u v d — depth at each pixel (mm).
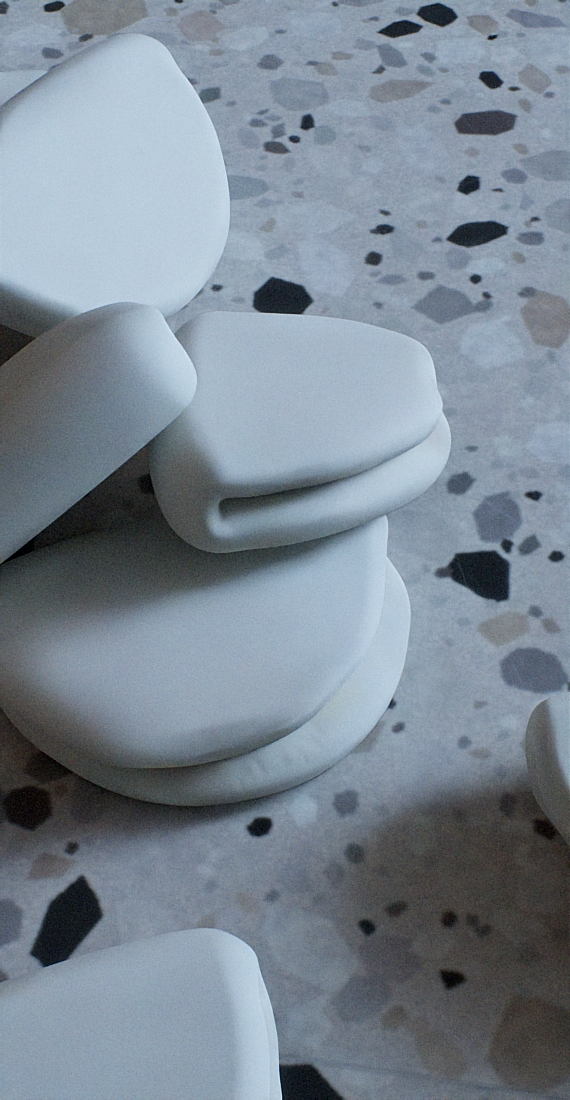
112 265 470
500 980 370
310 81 572
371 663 406
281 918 379
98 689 385
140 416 381
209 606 398
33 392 381
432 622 430
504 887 384
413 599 435
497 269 513
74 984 337
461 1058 359
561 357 490
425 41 587
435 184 539
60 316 461
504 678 420
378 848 390
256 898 382
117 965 340
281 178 540
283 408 399
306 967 372
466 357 490
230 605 398
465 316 501
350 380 412
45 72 528
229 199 499
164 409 383
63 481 383
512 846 390
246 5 600
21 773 403
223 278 511
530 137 553
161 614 397
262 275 512
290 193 536
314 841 391
